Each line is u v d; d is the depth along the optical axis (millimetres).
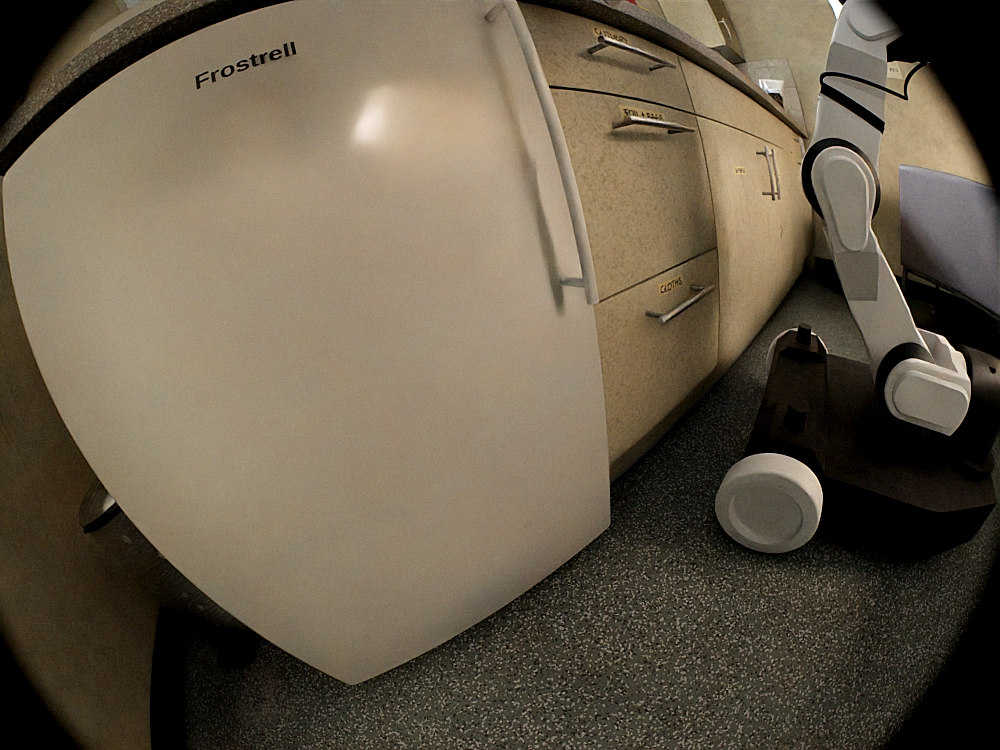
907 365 222
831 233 273
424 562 355
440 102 218
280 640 285
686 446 706
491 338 312
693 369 621
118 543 295
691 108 422
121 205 120
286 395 234
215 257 178
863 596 219
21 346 233
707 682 276
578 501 467
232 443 219
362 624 339
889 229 755
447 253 267
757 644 285
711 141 476
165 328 170
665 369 556
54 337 107
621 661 364
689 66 392
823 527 338
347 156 202
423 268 261
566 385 379
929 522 143
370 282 243
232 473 224
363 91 186
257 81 142
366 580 322
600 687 337
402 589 352
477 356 310
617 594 469
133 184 121
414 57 191
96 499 283
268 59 137
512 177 272
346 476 279
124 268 138
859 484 272
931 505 146
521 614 490
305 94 166
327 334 239
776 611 311
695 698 263
